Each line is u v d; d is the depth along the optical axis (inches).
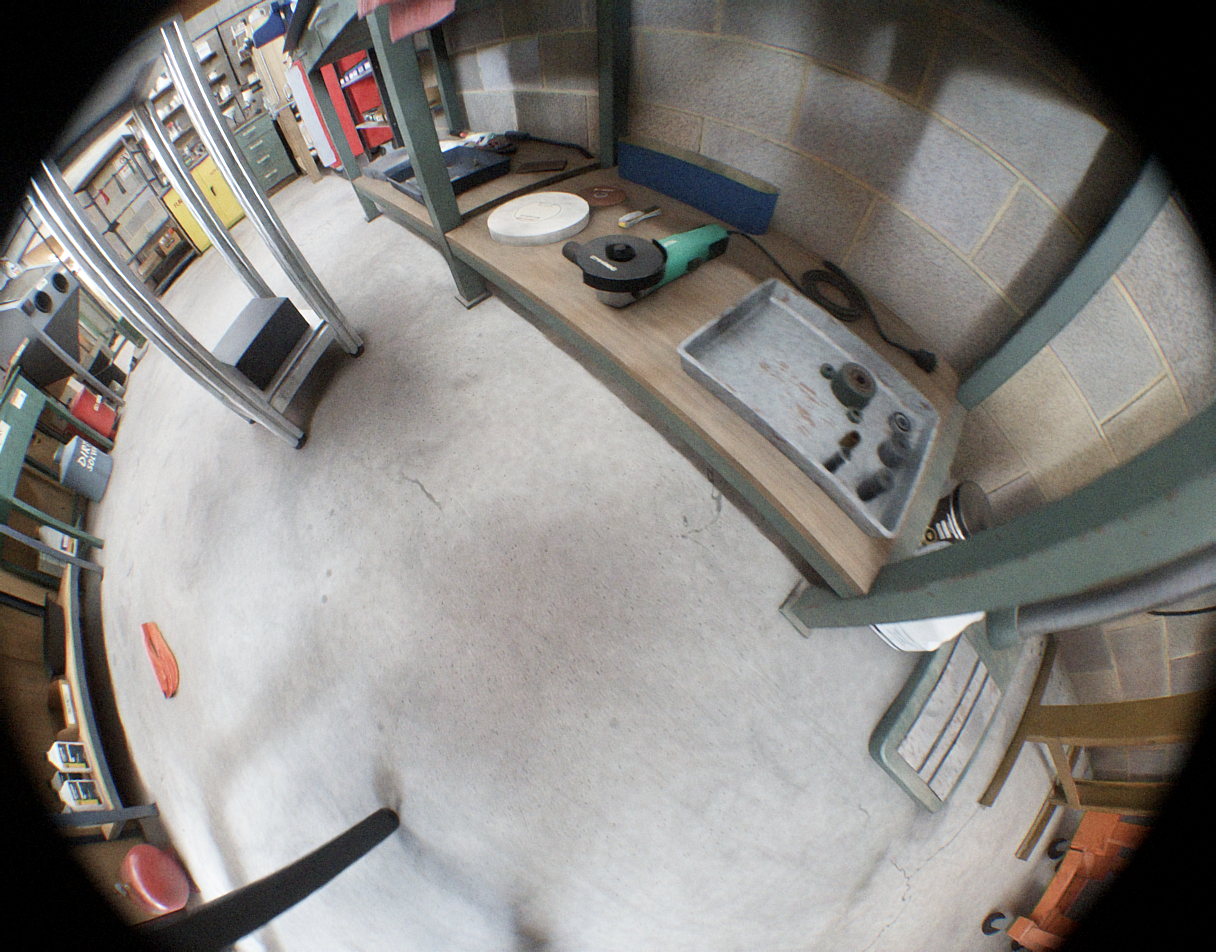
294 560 22.26
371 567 22.22
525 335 29.46
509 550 22.72
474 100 33.44
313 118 33.94
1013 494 18.37
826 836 14.30
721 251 20.19
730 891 13.27
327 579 21.80
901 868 11.32
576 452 25.19
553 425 26.02
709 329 16.61
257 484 24.82
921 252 15.66
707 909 12.71
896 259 17.75
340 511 23.78
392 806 15.79
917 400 15.53
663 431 25.71
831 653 19.62
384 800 15.91
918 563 10.85
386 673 19.54
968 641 16.88
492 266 21.23
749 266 20.89
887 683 18.36
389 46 8.07
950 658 16.69
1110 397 6.81
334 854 8.94
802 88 12.54
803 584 21.01
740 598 21.33
